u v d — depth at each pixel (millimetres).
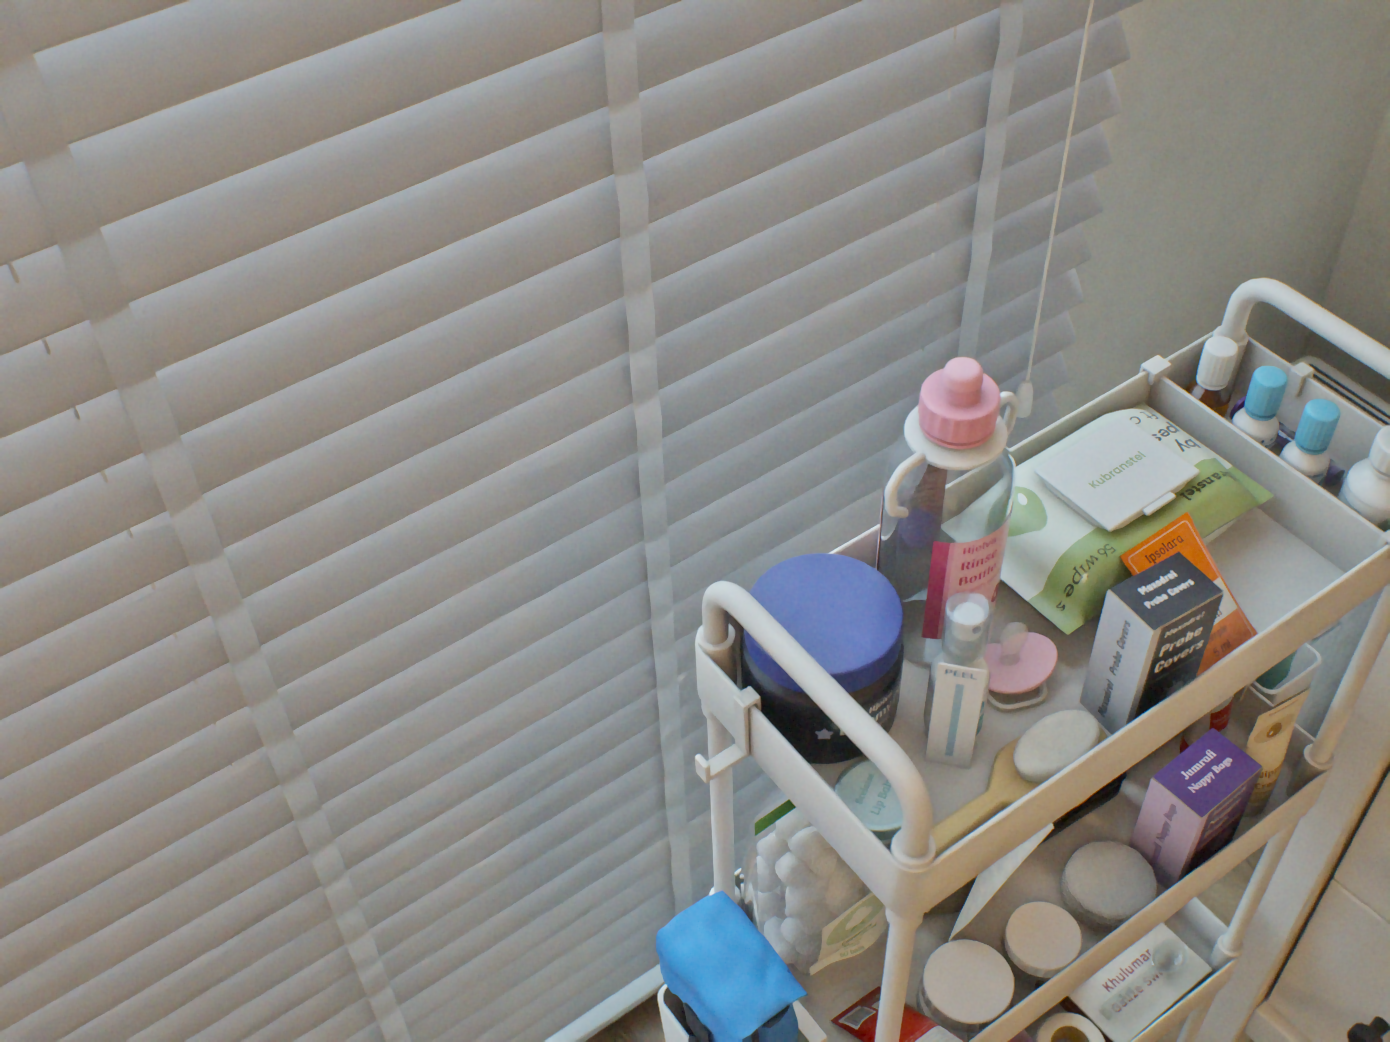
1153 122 1262
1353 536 817
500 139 802
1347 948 1191
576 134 846
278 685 950
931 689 741
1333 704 962
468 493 968
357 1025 1253
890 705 751
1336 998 1234
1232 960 1188
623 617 1135
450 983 1313
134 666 886
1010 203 1107
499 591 1035
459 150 792
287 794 1014
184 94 682
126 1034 1073
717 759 761
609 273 916
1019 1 973
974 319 1160
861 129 987
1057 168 1123
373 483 914
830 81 945
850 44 920
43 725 866
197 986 1092
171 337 760
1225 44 1256
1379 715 1018
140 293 729
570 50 814
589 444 1002
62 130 656
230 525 854
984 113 1029
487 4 766
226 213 742
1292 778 1027
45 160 660
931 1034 881
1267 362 897
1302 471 839
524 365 924
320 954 1157
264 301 779
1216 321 1541
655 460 1033
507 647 1069
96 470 773
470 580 1000
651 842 1362
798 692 726
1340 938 1191
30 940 967
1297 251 1554
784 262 998
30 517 784
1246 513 841
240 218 746
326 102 734
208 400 794
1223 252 1464
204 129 710
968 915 916
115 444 775
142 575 835
